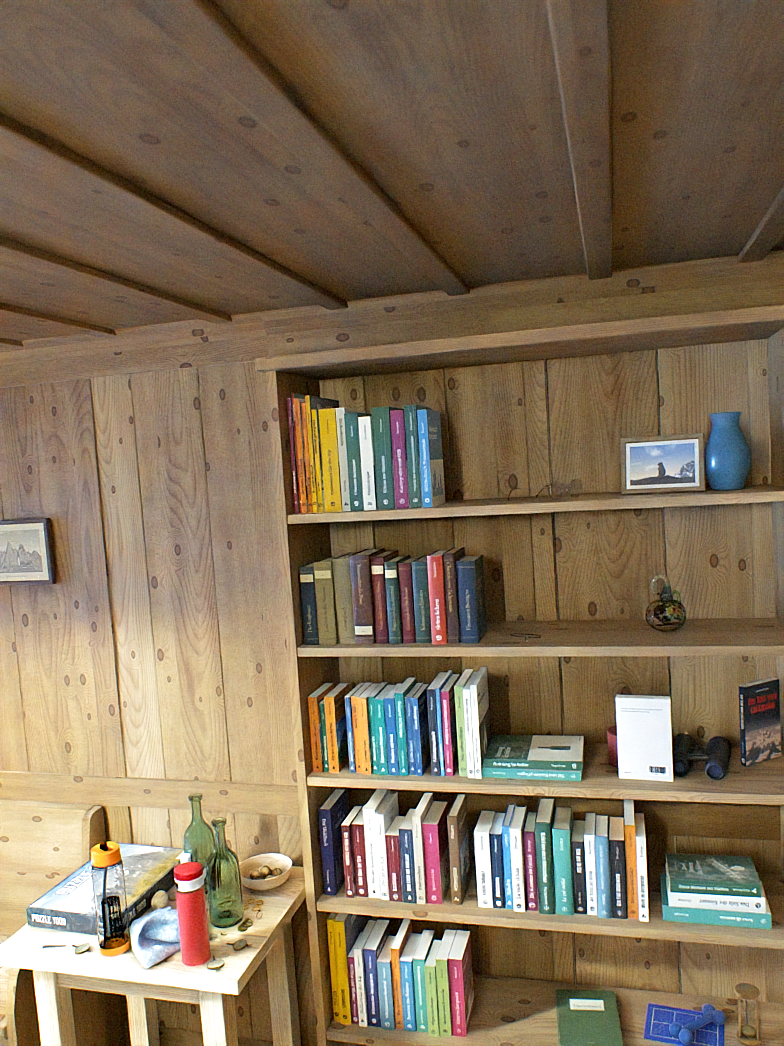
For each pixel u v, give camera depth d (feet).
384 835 6.584
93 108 3.061
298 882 7.386
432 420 6.384
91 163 3.573
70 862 8.242
